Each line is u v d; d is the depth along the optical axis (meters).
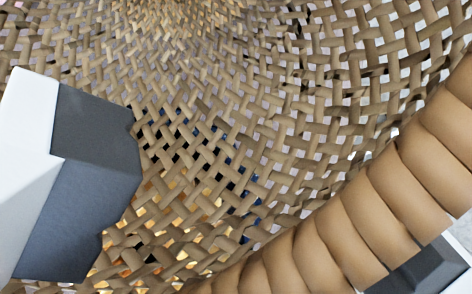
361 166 0.129
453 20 0.134
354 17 0.202
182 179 0.200
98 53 0.251
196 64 0.258
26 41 0.230
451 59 0.121
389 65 0.166
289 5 0.237
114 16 0.259
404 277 0.076
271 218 0.137
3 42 0.221
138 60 0.259
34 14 0.236
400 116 0.132
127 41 0.259
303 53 0.224
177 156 0.380
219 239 0.139
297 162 0.174
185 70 0.256
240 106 0.233
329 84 0.391
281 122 0.206
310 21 0.227
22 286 0.104
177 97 0.248
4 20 0.224
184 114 0.242
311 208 0.128
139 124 0.234
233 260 0.117
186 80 0.255
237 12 0.256
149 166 0.212
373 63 0.178
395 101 0.146
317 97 0.201
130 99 0.246
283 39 0.236
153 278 0.116
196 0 0.325
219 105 0.240
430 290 0.075
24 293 0.102
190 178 0.201
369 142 0.138
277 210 0.143
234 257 0.119
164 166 0.211
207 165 0.395
